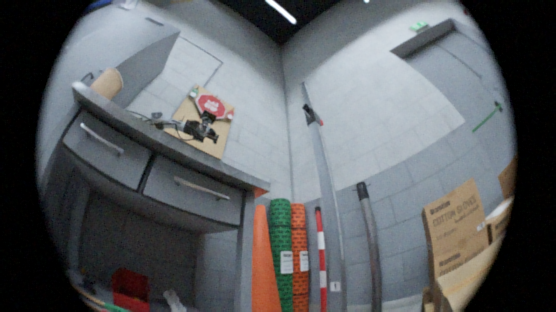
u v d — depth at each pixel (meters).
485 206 0.246
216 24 2.262
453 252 0.226
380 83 1.291
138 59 0.516
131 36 0.425
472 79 0.476
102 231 0.362
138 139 0.318
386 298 0.532
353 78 1.627
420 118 0.866
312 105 0.970
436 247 0.306
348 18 2.366
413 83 0.973
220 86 1.546
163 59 0.870
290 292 0.796
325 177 0.650
